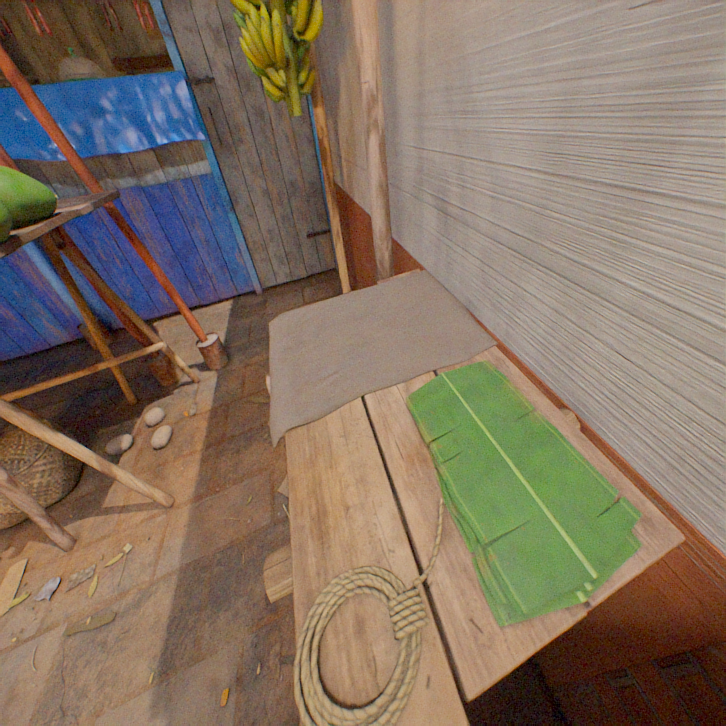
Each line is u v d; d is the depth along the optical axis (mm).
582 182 356
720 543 304
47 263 1851
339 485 359
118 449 1407
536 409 410
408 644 243
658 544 280
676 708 399
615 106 304
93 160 1806
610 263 346
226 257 2362
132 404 1677
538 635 244
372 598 273
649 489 362
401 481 355
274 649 842
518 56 402
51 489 1219
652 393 334
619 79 295
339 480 364
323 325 627
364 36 566
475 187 559
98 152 1656
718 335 267
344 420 433
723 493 291
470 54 490
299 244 2482
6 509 1140
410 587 276
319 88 1294
